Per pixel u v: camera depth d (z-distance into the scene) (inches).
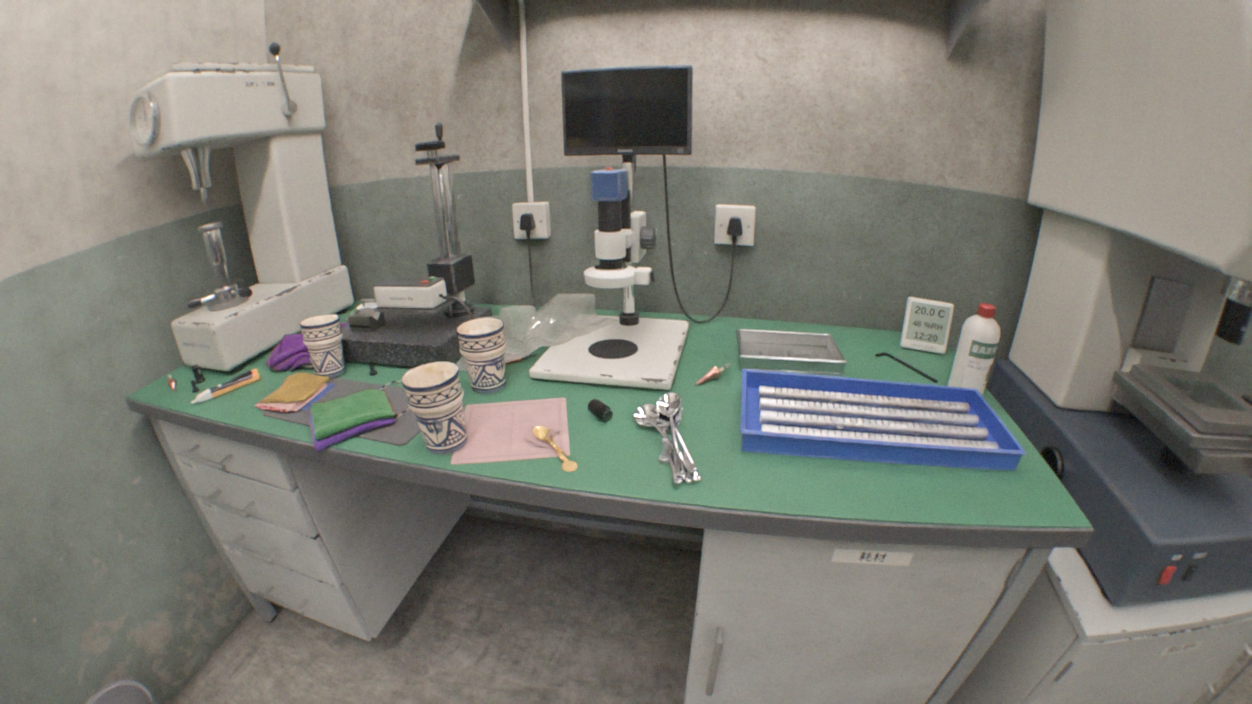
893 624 25.40
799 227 41.32
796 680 29.41
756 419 29.24
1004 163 34.45
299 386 32.43
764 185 40.39
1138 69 18.07
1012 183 34.97
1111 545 21.87
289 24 40.57
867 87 34.80
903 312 42.42
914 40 32.07
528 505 60.07
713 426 28.86
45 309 24.79
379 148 45.55
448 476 25.23
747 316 45.96
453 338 36.40
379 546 42.28
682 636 49.07
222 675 39.23
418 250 49.91
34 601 22.25
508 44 38.52
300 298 42.64
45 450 25.19
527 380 34.49
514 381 34.37
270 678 40.34
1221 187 13.70
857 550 23.38
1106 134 22.43
